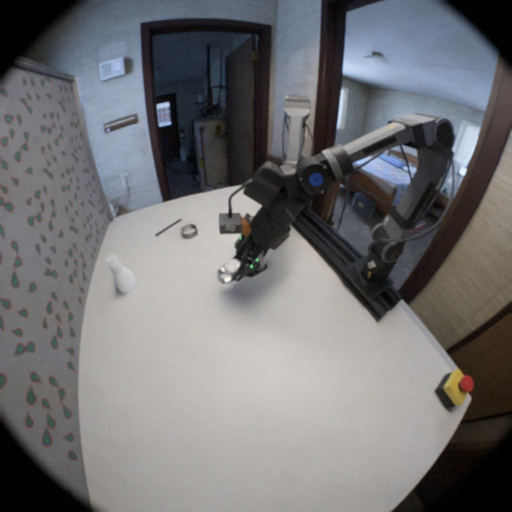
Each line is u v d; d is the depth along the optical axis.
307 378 0.325
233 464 0.186
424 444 0.154
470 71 0.561
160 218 0.766
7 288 0.134
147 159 1.145
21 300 0.164
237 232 0.351
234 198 0.895
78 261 0.427
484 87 0.615
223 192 0.948
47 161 0.273
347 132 3.808
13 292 0.148
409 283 0.687
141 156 1.107
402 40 0.727
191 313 0.439
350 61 1.758
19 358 0.115
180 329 0.403
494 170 0.223
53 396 0.148
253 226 0.362
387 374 0.306
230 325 0.422
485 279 0.314
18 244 0.179
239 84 1.312
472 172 0.315
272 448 0.213
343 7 0.359
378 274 0.430
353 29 0.856
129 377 0.290
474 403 0.258
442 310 0.490
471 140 1.515
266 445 0.218
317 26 0.515
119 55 0.546
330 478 0.154
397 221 0.343
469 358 0.334
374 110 3.266
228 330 0.411
